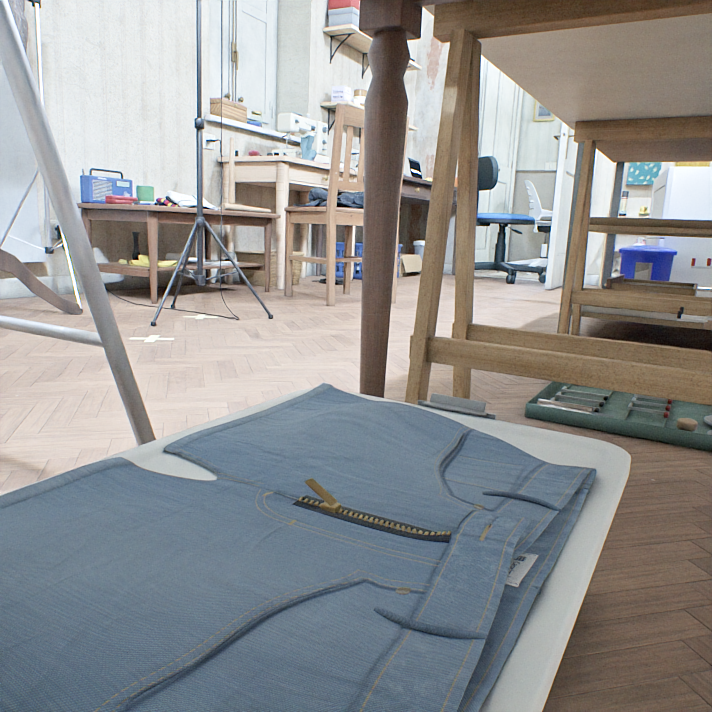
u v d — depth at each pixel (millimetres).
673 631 584
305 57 4315
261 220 3260
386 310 828
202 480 487
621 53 1215
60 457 937
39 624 295
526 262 6319
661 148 2432
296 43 4334
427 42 5391
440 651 291
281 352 1789
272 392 1356
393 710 251
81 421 1108
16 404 1188
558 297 3838
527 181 6031
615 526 794
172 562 353
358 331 2218
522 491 483
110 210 2749
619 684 511
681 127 1797
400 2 732
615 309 2126
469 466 535
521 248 6783
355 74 4841
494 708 266
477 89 1004
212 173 3634
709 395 782
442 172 942
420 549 386
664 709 486
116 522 398
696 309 1776
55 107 2739
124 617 302
